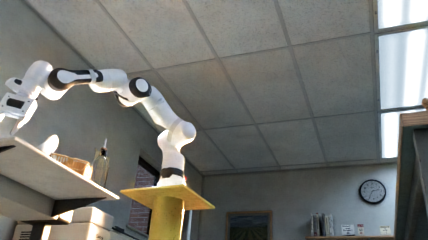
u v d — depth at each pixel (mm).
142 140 4454
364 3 2834
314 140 4734
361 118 4217
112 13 3099
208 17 3064
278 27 3106
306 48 3300
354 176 5209
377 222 4861
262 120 4401
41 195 1991
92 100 3694
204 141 4964
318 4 2872
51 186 1882
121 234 3196
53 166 1650
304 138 4707
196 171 5778
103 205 3669
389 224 4805
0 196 1773
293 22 3048
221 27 3151
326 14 2952
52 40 3287
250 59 3478
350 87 3740
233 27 3141
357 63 3424
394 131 4394
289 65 3514
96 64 3702
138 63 3644
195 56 3496
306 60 3437
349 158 5102
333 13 2938
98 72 1906
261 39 3241
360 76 3581
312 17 2988
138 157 4334
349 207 5053
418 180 1230
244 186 5677
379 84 3649
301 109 4142
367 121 4263
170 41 3343
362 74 3553
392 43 3163
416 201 1394
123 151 4076
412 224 1636
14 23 2932
